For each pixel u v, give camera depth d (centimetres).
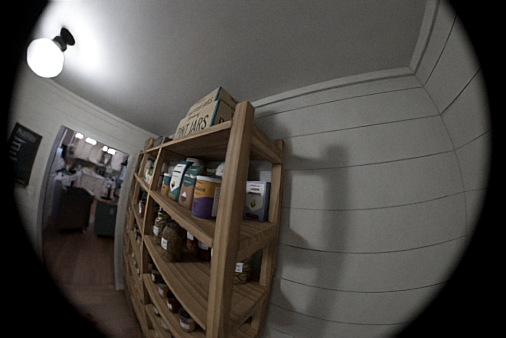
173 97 72.5
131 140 122.3
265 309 22.2
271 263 29.7
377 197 24.3
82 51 24.7
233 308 16.1
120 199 96.8
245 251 20.7
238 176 22.7
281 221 39.2
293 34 32.8
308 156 43.5
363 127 34.3
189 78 57.1
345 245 24.1
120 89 61.7
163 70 50.9
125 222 92.2
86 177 219.4
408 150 21.6
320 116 46.3
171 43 37.5
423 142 18.2
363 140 33.0
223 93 50.1
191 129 46.2
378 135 30.0
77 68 32.6
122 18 21.2
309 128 47.4
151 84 60.1
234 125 28.1
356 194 28.8
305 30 30.4
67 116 51.0
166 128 124.4
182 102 77.5
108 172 319.4
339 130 40.0
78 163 218.1
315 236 30.7
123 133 113.5
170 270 25.4
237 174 22.6
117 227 82.7
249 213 40.6
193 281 23.9
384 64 29.6
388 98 30.0
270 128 59.0
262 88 60.6
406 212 16.5
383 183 24.5
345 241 24.7
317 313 15.3
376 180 26.3
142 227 46.9
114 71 45.5
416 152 19.4
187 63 48.0
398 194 20.2
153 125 120.2
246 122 27.4
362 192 27.9
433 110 16.2
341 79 43.7
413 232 12.4
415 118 21.6
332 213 31.0
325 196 34.6
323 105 47.1
